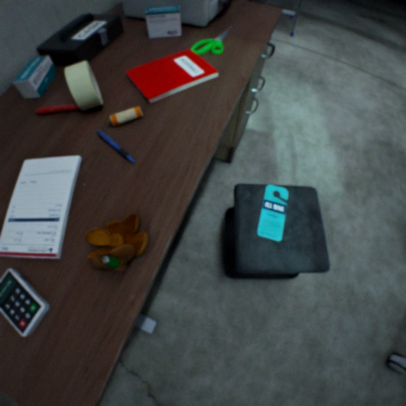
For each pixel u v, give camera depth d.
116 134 0.443
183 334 0.933
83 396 0.251
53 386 0.253
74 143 0.432
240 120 0.959
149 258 0.340
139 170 0.406
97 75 0.531
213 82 0.520
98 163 0.411
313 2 2.663
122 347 0.290
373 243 1.128
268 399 0.818
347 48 2.053
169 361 0.882
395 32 2.469
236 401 0.816
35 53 0.559
